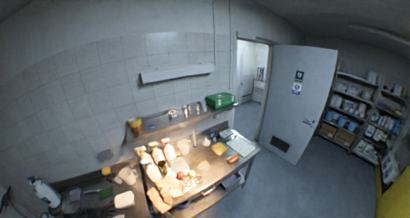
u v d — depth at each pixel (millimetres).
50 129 510
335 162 1576
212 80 1221
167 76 865
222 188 1403
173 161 1087
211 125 1472
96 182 811
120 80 760
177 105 1112
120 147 935
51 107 488
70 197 571
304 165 1747
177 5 745
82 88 613
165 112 1066
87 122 704
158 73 819
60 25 349
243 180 1482
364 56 1127
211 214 1271
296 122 1632
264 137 2298
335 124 1868
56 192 500
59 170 604
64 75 499
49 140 515
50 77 430
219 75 1245
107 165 907
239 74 3787
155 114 1018
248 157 1104
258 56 3784
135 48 733
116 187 811
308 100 1385
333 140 1949
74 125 642
